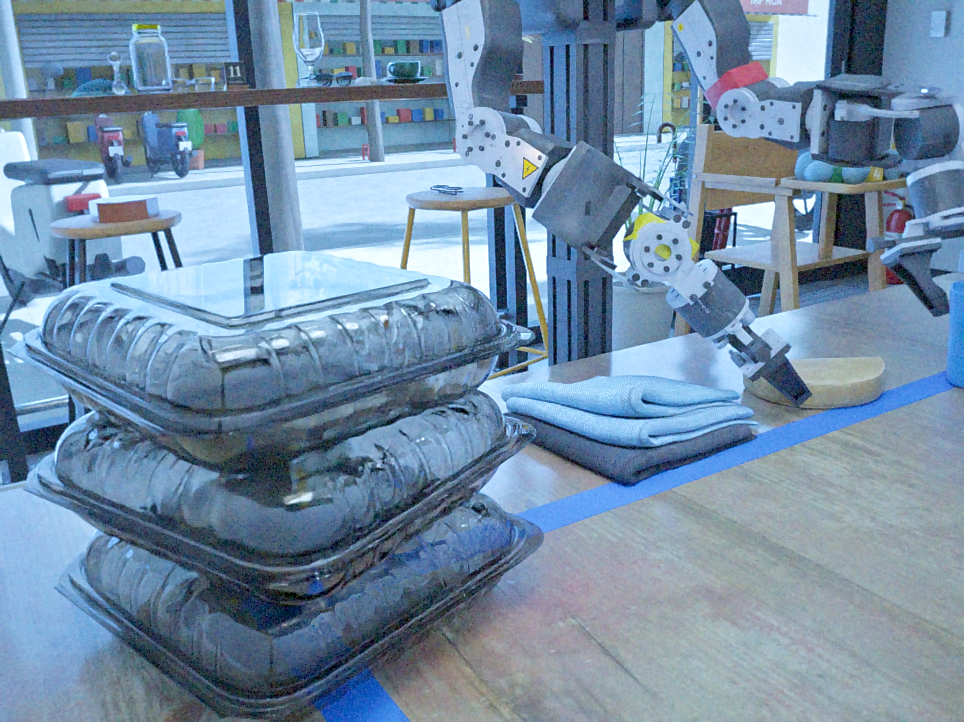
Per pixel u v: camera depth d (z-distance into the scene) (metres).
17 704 0.435
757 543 0.566
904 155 0.886
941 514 0.592
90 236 1.972
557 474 0.681
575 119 0.988
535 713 0.418
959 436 0.721
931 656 0.445
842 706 0.413
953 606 0.487
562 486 0.660
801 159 2.087
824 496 0.627
